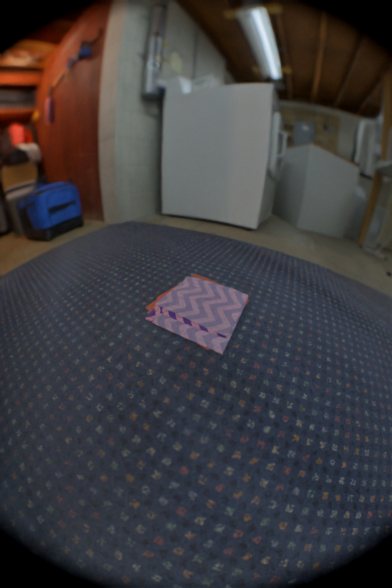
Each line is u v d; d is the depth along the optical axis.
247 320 0.358
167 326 0.328
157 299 0.396
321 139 1.672
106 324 0.324
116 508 0.079
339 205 1.097
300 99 1.428
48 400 0.171
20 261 0.592
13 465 0.066
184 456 0.150
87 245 0.697
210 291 0.414
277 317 0.367
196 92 0.555
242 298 0.392
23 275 0.470
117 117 0.589
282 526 0.060
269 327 0.342
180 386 0.235
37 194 0.636
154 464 0.137
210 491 0.112
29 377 0.190
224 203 0.920
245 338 0.318
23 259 0.611
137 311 0.363
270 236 0.912
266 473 0.126
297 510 0.074
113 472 0.117
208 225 0.989
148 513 0.082
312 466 0.119
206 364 0.270
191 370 0.259
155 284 0.450
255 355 0.285
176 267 0.530
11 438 0.095
